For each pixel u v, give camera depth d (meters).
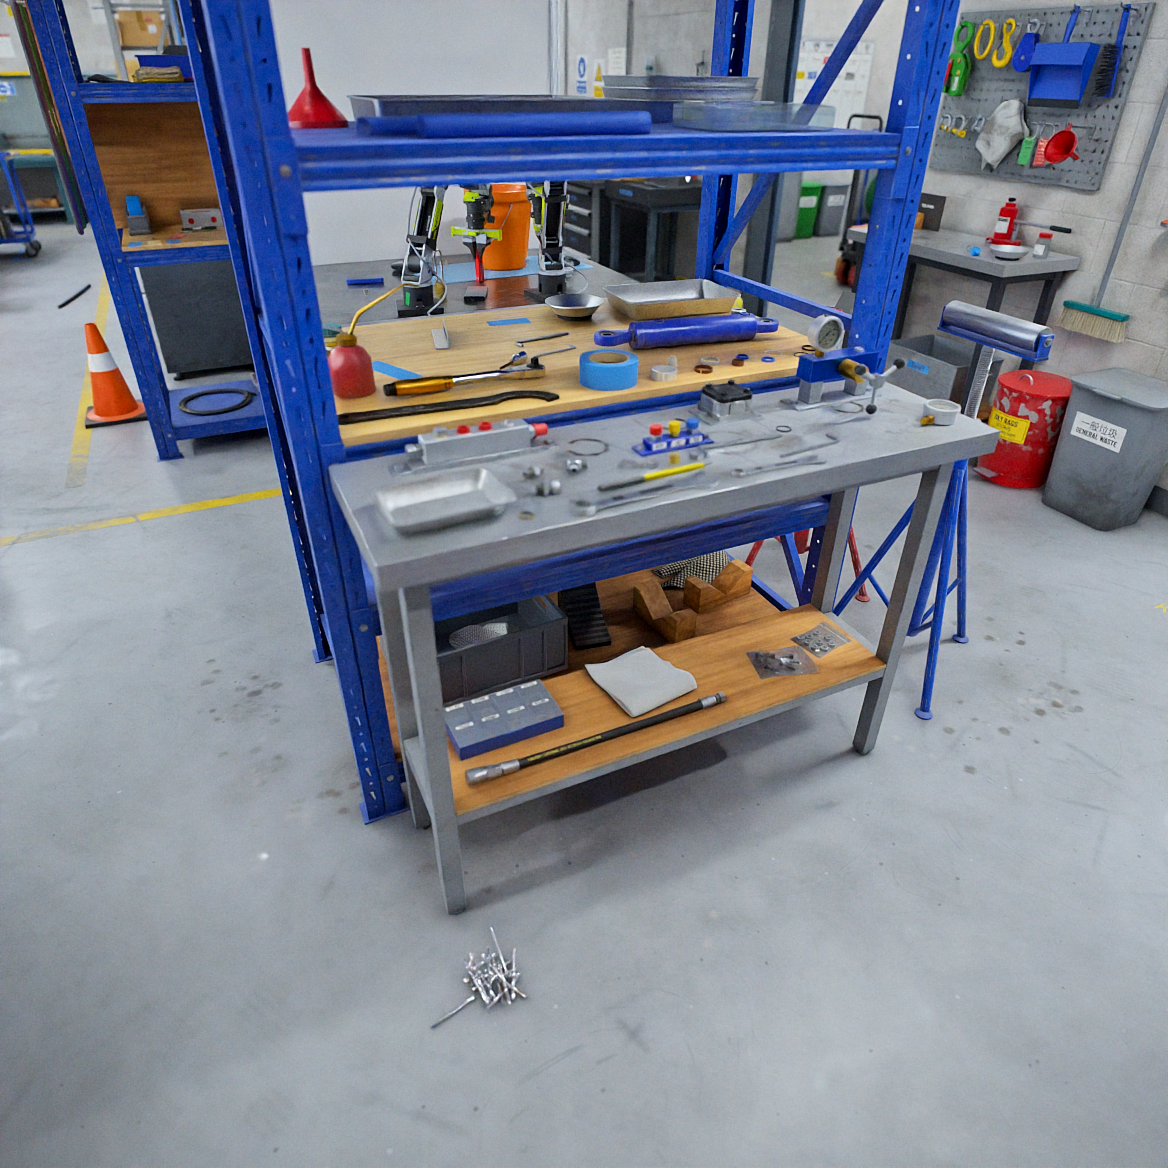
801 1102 1.328
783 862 1.739
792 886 1.687
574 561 1.717
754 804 1.877
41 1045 1.388
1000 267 3.065
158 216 3.428
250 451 3.576
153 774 1.935
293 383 1.275
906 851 1.766
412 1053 1.390
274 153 1.106
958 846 1.778
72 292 6.127
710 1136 1.284
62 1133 1.271
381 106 1.405
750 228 5.031
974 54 3.392
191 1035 1.409
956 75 3.401
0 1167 1.228
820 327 1.525
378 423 1.412
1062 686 2.250
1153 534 3.012
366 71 2.833
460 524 1.184
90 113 3.156
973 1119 1.306
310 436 1.329
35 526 2.976
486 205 2.730
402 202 3.100
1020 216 3.400
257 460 3.495
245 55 1.040
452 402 1.480
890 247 1.655
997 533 3.004
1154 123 2.799
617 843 1.778
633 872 1.714
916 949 1.566
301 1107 1.313
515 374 1.604
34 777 1.920
